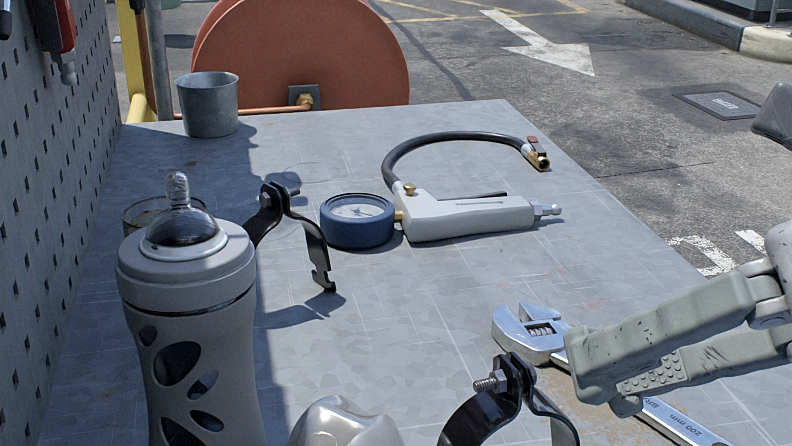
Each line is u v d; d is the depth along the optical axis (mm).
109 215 846
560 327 625
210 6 6445
